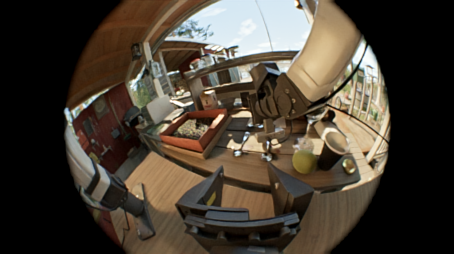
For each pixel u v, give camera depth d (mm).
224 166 281
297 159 181
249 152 305
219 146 370
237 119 513
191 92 647
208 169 284
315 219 62
